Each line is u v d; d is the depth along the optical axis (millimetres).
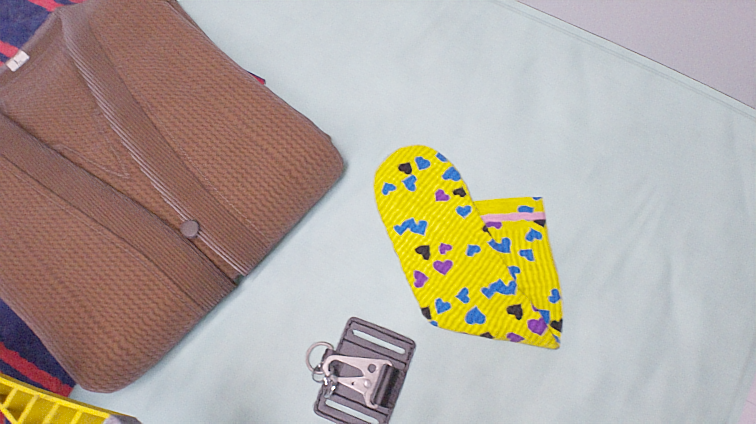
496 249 483
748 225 499
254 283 490
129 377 436
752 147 518
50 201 461
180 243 444
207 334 480
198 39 494
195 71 482
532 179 512
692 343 474
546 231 496
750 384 465
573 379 468
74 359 423
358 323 477
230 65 483
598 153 518
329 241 499
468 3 558
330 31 552
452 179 508
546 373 469
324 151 466
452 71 540
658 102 530
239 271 459
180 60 486
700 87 534
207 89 476
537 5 550
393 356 470
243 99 472
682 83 535
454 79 538
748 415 461
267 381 470
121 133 466
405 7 558
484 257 483
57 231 451
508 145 520
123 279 434
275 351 476
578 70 539
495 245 485
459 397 465
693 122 525
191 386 469
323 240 499
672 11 477
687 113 527
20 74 532
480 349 475
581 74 538
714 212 503
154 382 470
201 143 461
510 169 515
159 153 460
